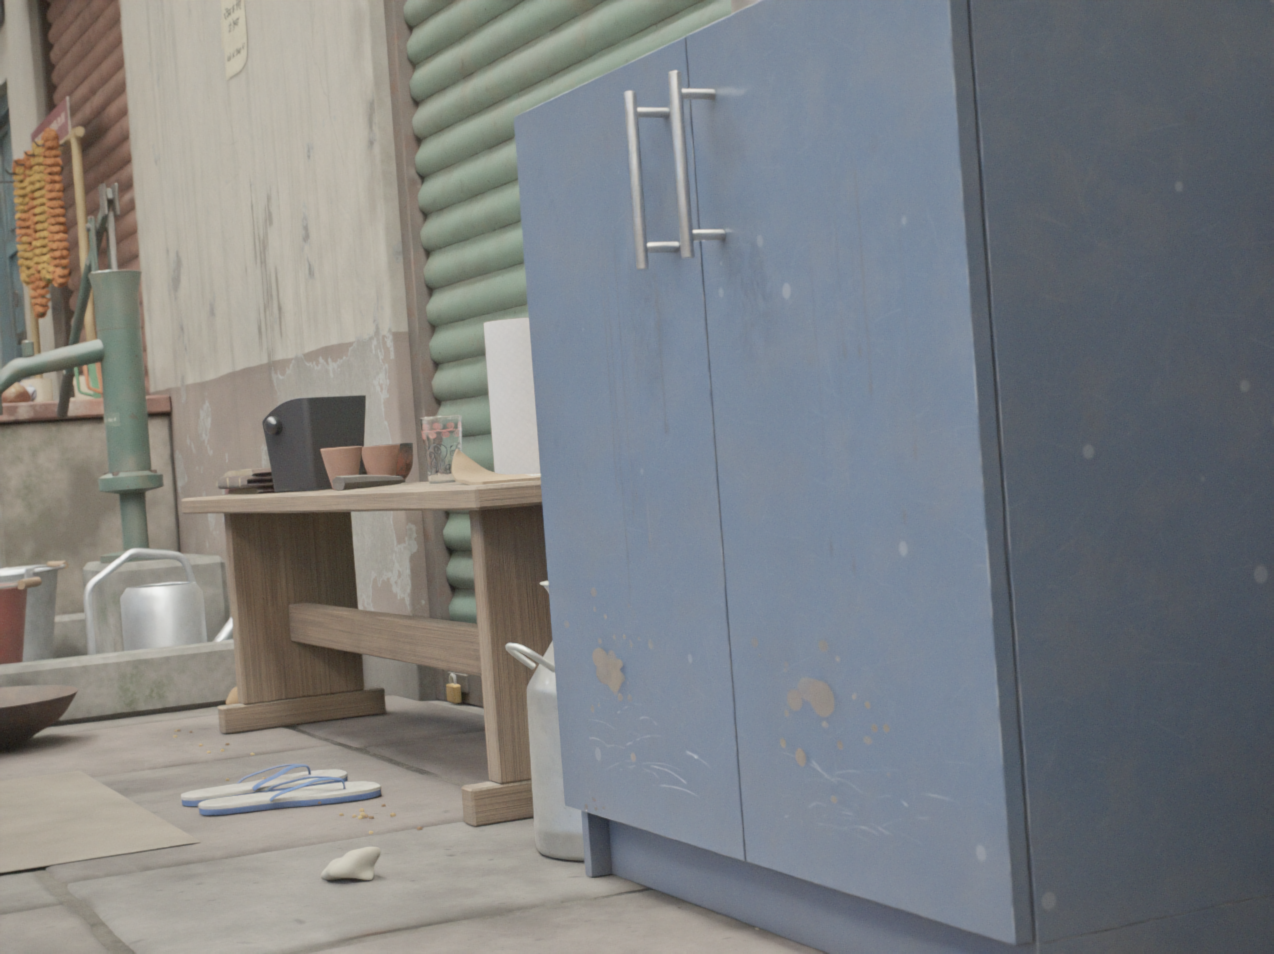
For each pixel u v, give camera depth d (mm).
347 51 4185
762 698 1843
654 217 1966
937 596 1578
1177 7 1603
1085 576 1553
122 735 3888
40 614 5037
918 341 1576
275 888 2340
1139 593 1576
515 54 3583
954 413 1540
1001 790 1521
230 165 5056
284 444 3464
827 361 1699
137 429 4735
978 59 1518
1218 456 1614
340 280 4336
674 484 1969
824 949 1864
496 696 2648
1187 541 1598
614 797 2149
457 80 3843
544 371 2233
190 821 2852
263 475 3595
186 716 4124
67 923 2233
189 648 4235
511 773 2655
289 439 3452
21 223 6947
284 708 3832
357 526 4355
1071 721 1545
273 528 3829
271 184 4748
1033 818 1528
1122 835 1564
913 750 1625
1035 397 1535
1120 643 1567
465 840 2551
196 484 5610
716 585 1907
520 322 2928
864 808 1698
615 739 2136
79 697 4125
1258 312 1635
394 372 4070
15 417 5598
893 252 1598
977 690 1539
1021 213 1533
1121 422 1571
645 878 2200
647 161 1971
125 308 4726
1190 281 1604
